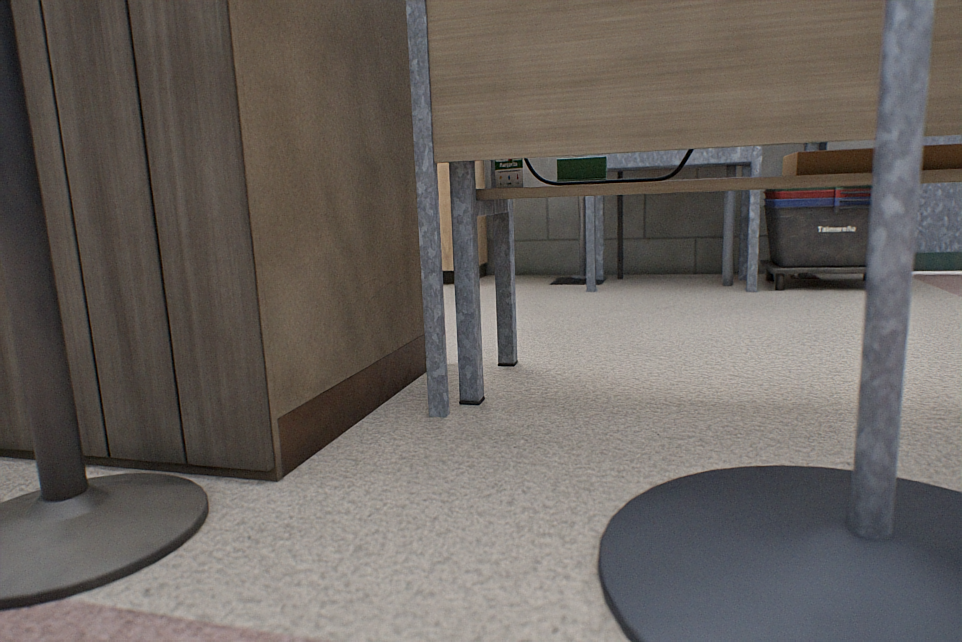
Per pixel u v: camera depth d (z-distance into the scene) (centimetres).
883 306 53.3
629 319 183.0
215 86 75.2
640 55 89.8
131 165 80.3
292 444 88.4
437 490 81.0
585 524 71.4
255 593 61.1
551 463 87.8
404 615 57.0
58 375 69.1
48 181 84.1
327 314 96.9
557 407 110.5
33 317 67.1
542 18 92.3
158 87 77.3
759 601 53.3
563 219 281.2
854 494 57.6
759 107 87.1
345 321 102.2
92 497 72.4
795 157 100.6
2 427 94.5
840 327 162.6
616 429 99.3
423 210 101.8
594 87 92.1
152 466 90.5
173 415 85.8
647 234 273.0
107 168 81.3
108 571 63.5
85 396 89.2
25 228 65.7
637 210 272.3
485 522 72.7
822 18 83.3
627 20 89.4
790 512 66.6
